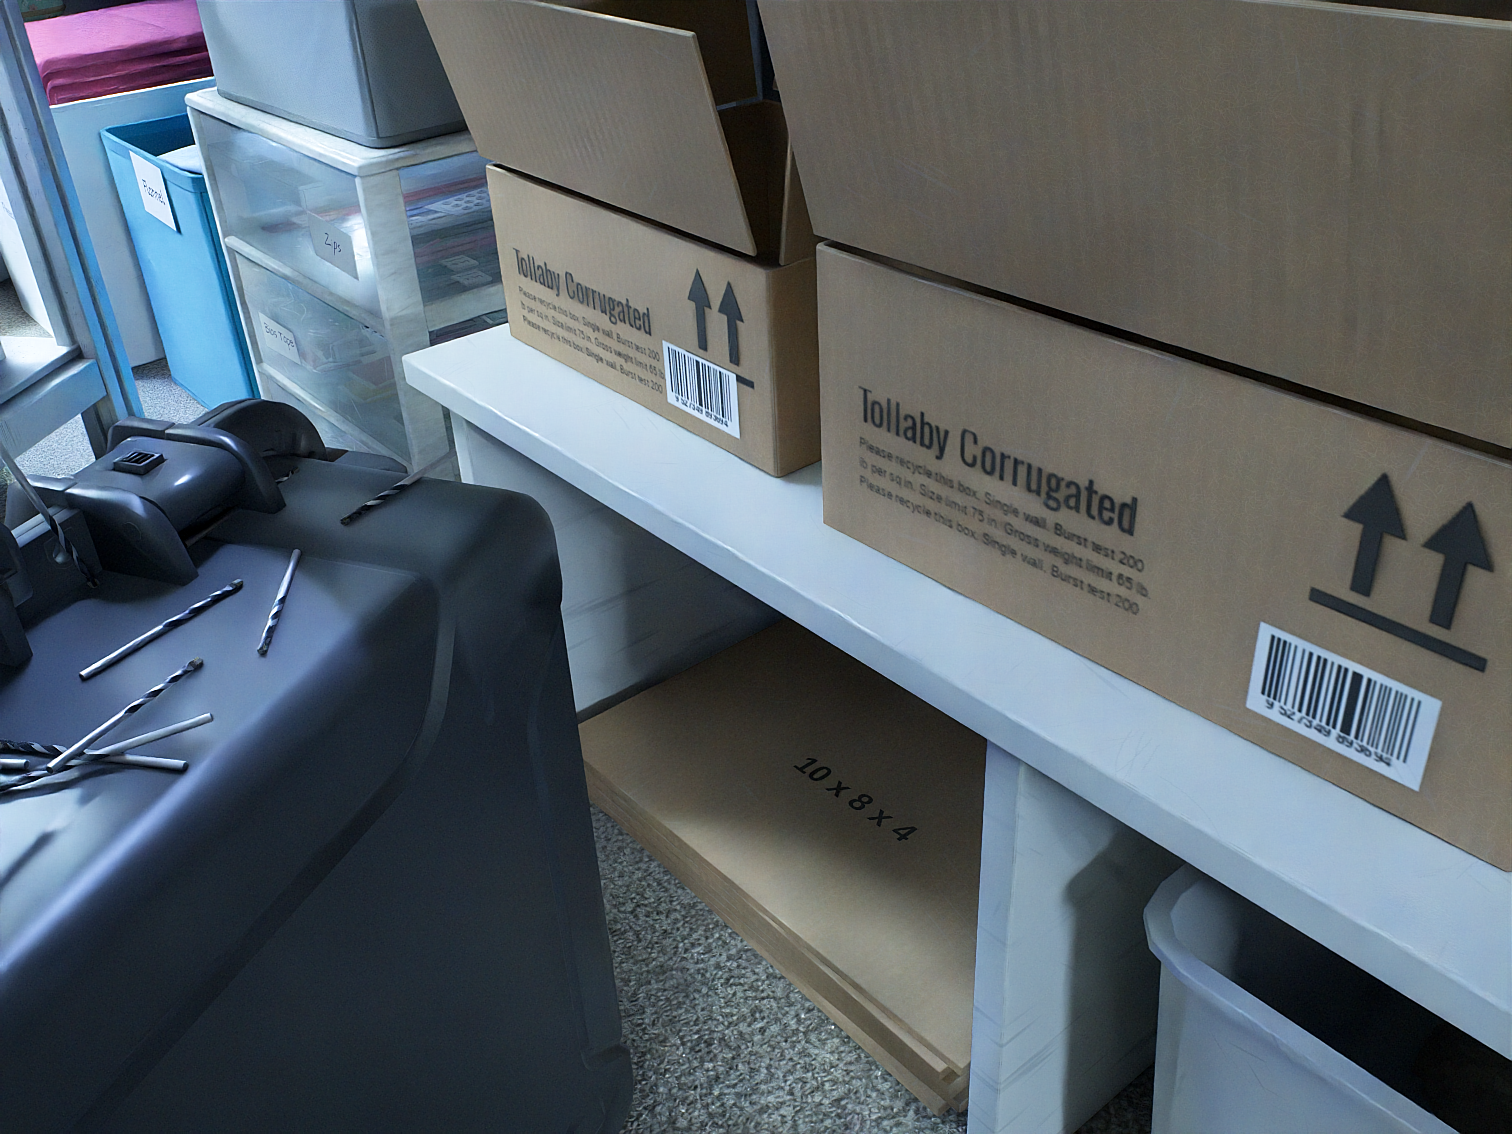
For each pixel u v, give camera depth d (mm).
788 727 905
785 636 996
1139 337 717
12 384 1191
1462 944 390
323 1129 425
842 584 568
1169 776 457
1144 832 457
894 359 533
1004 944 562
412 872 450
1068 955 600
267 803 378
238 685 401
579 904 580
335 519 481
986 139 433
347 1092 434
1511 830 404
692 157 584
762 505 629
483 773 483
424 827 452
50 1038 318
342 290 1072
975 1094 625
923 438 537
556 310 762
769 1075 723
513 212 760
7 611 409
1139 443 456
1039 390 481
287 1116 406
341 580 449
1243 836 431
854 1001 722
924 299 508
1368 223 349
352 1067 434
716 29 837
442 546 462
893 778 857
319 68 969
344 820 415
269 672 406
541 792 534
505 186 756
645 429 703
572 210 708
